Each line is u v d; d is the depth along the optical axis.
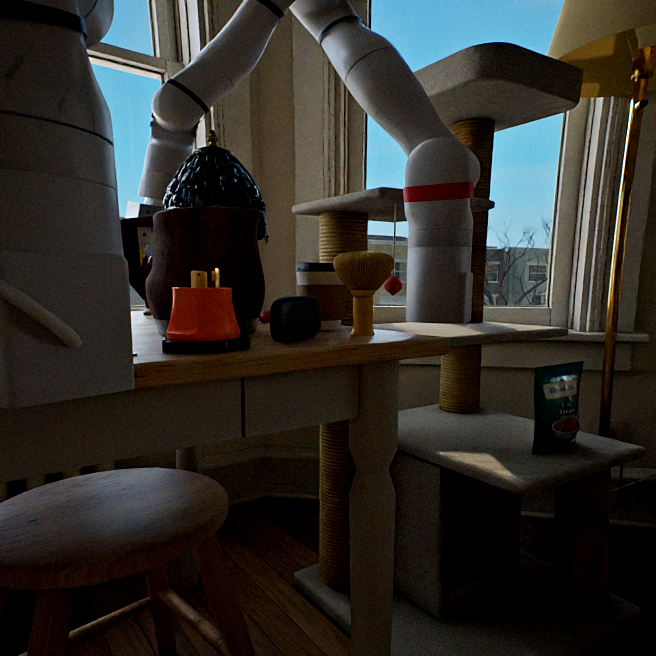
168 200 0.773
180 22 1.443
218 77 0.826
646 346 1.399
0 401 0.264
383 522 0.618
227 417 0.507
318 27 0.868
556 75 1.013
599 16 1.017
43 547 0.608
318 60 1.408
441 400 1.279
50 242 0.266
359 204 0.906
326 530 1.090
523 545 1.342
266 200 1.502
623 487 1.306
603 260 1.364
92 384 0.287
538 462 0.918
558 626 1.000
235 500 1.563
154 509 0.699
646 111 1.308
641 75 1.120
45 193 0.263
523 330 1.051
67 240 0.271
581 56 1.272
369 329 0.610
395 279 0.878
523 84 0.970
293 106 1.454
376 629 0.636
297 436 1.590
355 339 0.570
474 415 1.228
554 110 1.111
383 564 0.627
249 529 1.413
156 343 0.530
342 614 1.025
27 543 0.618
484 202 0.966
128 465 1.389
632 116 1.137
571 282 1.484
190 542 0.628
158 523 0.658
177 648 0.985
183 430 0.484
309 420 0.561
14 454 0.412
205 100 0.826
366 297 0.603
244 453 1.566
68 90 0.265
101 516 0.683
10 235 0.258
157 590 0.889
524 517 1.494
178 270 0.566
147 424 0.465
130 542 0.612
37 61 0.253
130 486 0.776
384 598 0.634
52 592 0.579
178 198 0.754
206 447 1.505
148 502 0.721
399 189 0.851
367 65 0.788
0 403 0.265
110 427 0.448
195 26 1.375
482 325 1.150
